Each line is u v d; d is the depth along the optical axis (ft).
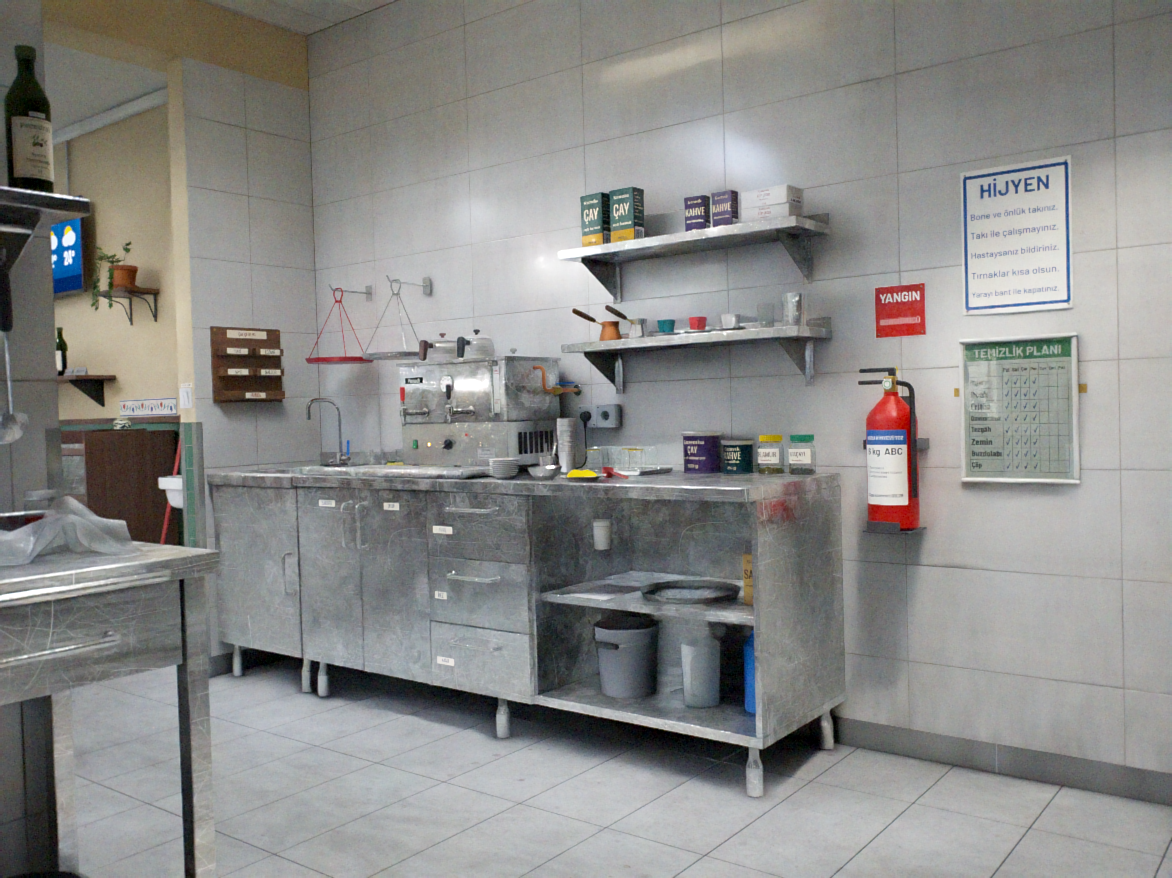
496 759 10.723
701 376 11.756
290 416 15.543
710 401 11.695
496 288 13.631
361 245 15.244
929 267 10.119
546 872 8.064
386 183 14.863
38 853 6.997
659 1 11.913
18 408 6.917
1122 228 9.067
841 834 8.612
